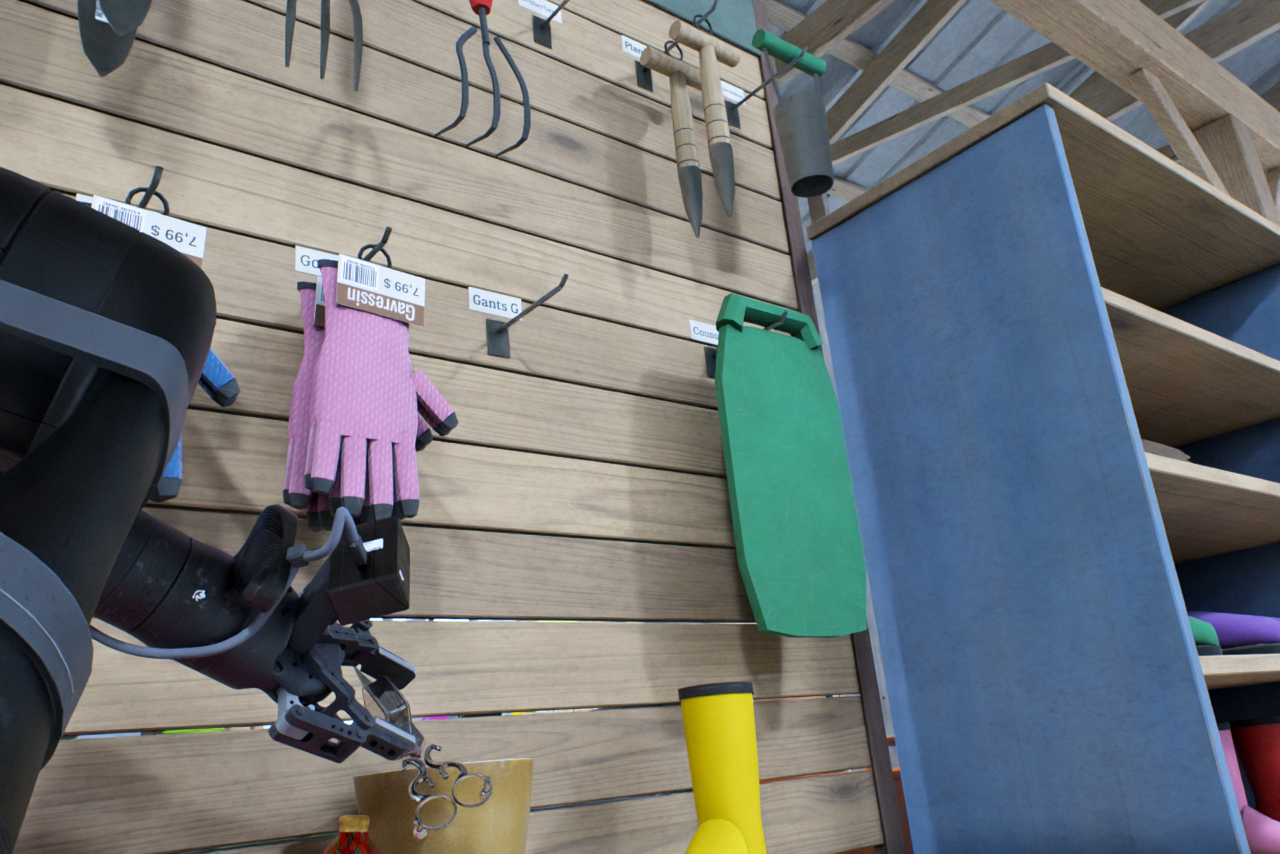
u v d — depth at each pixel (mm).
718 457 1344
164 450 334
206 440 930
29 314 311
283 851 863
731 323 1258
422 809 790
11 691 232
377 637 974
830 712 1327
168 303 347
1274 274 1926
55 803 774
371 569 666
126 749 814
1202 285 1989
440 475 1072
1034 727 1254
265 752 879
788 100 1456
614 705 1121
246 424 958
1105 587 1208
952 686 1350
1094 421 1245
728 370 1229
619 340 1297
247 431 957
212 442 933
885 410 1495
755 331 1286
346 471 871
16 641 238
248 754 870
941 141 5252
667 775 1135
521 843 834
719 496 1322
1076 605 1233
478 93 1276
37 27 951
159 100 1005
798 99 1450
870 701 1373
